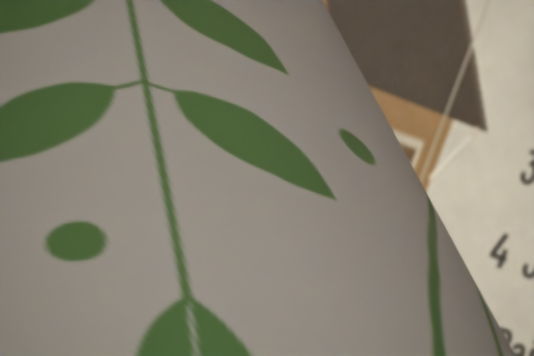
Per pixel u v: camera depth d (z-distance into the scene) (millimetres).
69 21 104
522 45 398
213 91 101
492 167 401
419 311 89
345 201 96
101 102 96
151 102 97
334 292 85
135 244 84
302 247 88
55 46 102
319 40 121
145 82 99
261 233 88
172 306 79
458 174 398
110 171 89
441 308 93
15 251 83
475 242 403
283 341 79
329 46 122
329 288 86
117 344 76
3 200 87
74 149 91
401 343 85
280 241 88
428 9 387
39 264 82
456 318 93
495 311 409
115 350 76
